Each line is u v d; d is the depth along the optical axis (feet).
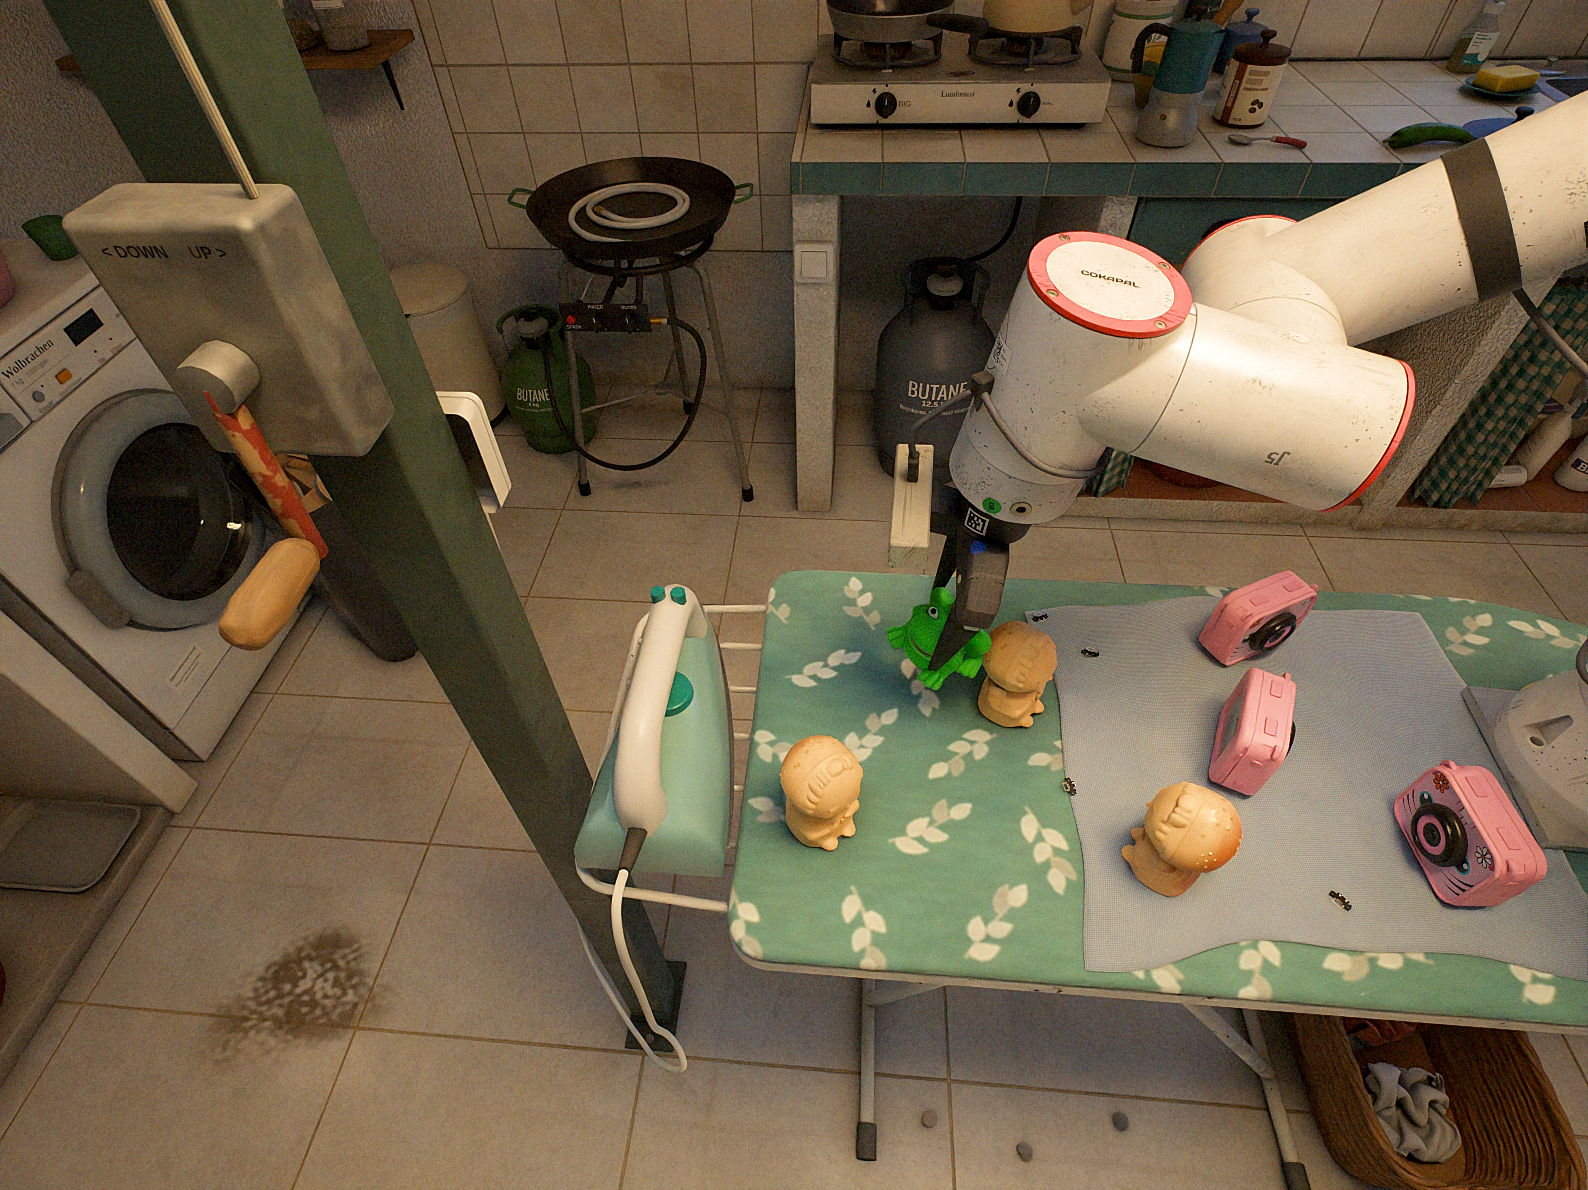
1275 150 4.905
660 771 1.984
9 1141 4.176
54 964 4.644
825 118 5.257
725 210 5.714
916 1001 4.508
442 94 6.752
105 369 4.732
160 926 4.910
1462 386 5.845
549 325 7.604
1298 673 2.367
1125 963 1.837
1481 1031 3.968
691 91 6.579
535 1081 4.294
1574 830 1.982
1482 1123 3.901
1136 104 5.503
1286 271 1.404
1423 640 2.434
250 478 5.348
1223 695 2.323
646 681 1.894
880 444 7.362
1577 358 1.368
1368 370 1.224
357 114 6.962
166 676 5.254
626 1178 3.998
